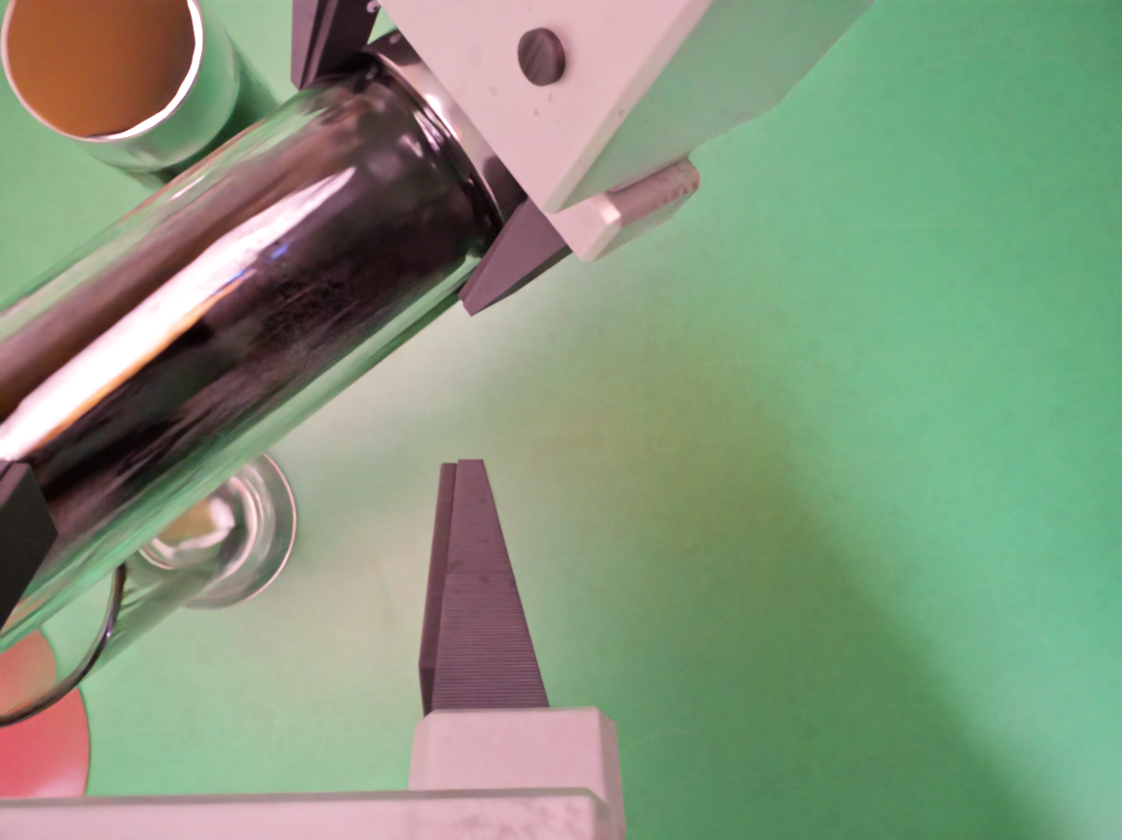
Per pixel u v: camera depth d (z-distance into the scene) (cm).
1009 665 35.8
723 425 36.2
